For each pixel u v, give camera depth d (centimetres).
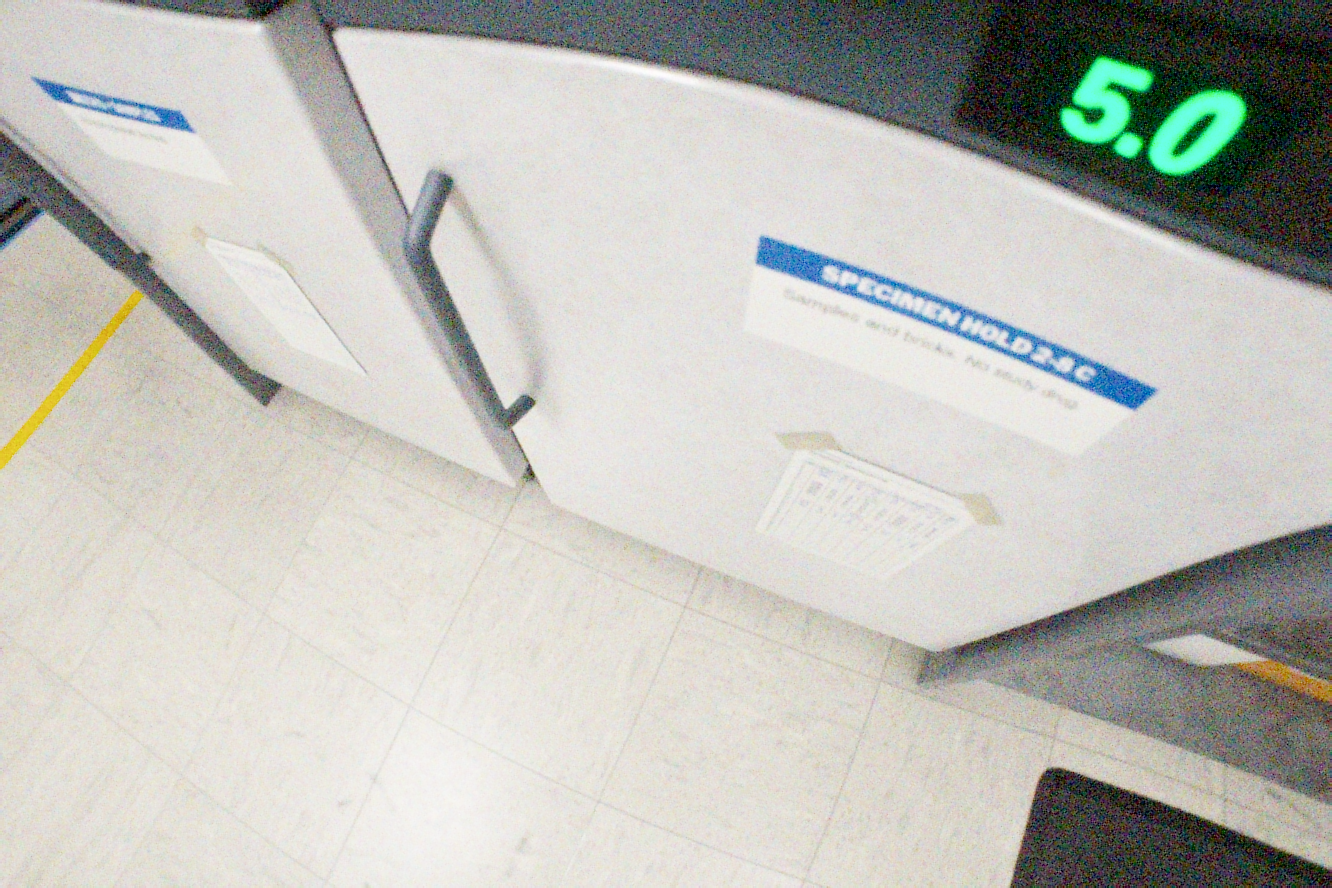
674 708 82.4
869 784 76.6
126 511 96.4
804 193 23.7
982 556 45.2
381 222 41.4
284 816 75.1
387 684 84.1
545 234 33.1
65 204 58.5
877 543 51.1
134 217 56.6
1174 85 13.4
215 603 89.1
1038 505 35.6
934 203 21.3
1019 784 74.8
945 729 79.1
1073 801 72.2
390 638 87.0
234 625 87.6
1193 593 33.9
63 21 30.7
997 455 33.2
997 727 78.6
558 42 21.5
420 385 64.5
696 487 57.3
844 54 17.6
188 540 93.8
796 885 71.1
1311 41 11.8
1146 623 37.7
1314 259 15.6
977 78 16.0
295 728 80.9
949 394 30.6
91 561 92.2
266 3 25.2
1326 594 25.0
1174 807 71.2
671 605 88.6
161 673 83.8
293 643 86.5
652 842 74.5
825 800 76.0
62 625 87.0
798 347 32.8
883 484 41.7
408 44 23.8
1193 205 15.8
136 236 62.1
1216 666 70.6
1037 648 52.7
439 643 86.7
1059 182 18.6
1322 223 14.5
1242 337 18.9
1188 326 19.7
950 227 21.9
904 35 16.1
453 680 84.4
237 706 82.0
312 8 27.8
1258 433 22.1
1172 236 17.6
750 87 20.7
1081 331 22.8
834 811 75.3
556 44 22.3
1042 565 42.2
